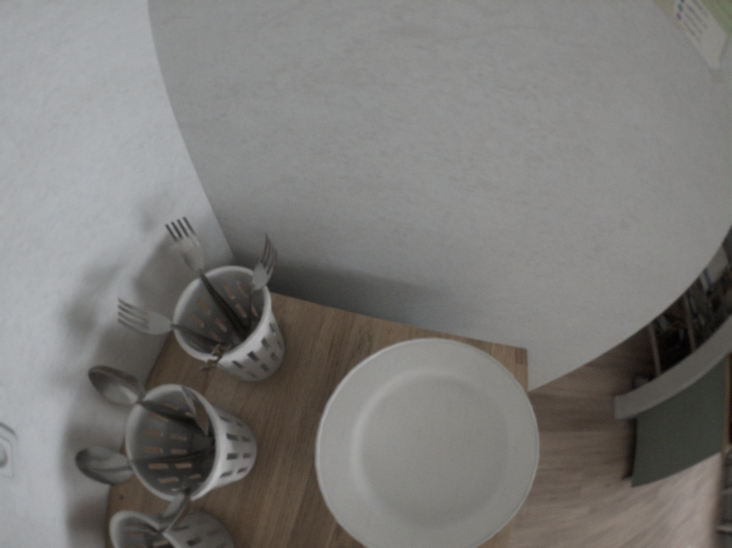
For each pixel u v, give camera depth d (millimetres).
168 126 276
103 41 122
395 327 386
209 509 229
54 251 162
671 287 260
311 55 203
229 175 349
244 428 274
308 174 321
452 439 224
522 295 397
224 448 186
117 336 265
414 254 390
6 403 70
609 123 162
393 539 161
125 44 154
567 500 773
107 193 218
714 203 113
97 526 139
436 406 243
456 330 539
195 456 236
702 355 432
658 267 250
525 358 354
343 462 204
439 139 244
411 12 154
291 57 207
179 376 328
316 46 195
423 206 317
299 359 355
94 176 194
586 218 253
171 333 365
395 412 241
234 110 264
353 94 228
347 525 169
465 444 220
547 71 156
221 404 312
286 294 598
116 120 196
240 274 293
